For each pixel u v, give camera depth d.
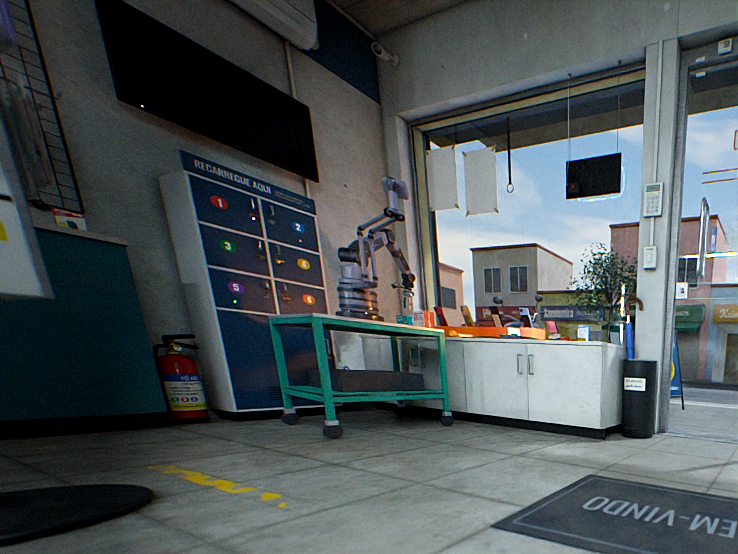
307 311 2.109
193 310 1.834
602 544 0.807
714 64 1.877
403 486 1.108
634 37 1.894
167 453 1.300
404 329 1.853
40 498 0.804
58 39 1.462
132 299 1.539
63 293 1.392
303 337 2.107
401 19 2.326
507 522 0.890
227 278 1.798
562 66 2.055
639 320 2.178
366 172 2.529
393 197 1.543
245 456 1.318
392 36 2.418
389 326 1.792
